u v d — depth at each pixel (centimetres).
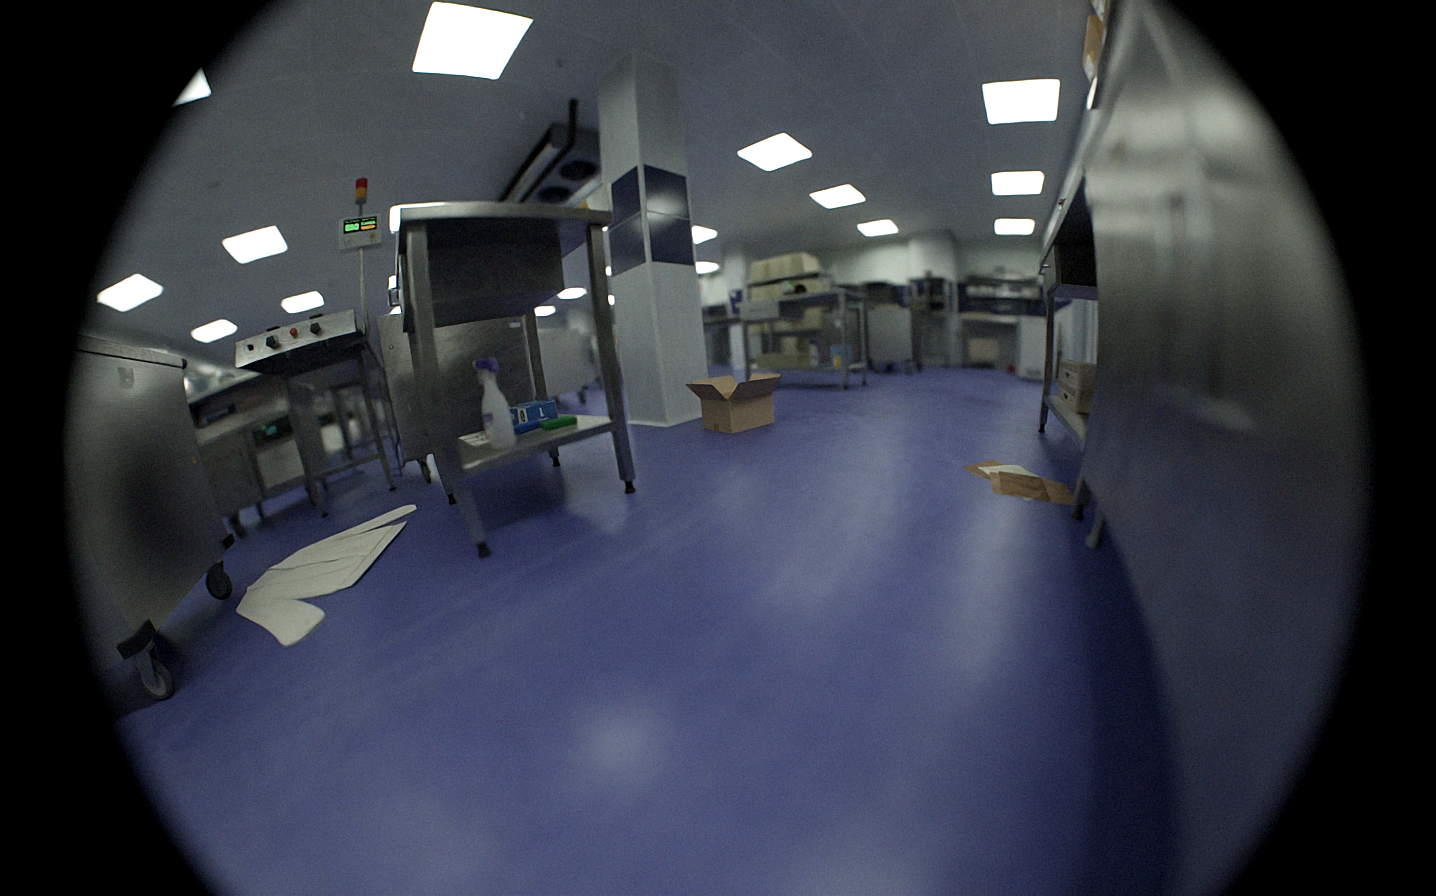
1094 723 24.6
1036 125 141.7
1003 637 43.2
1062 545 60.0
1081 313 253.5
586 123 203.6
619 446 110.4
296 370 101.3
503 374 170.5
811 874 20.7
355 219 81.8
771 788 30.4
